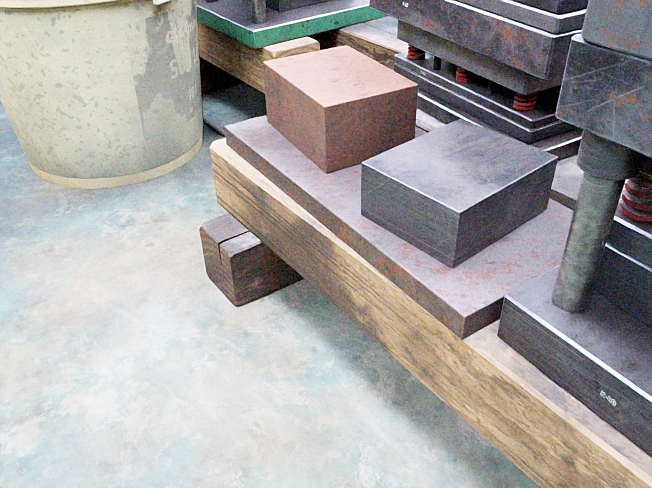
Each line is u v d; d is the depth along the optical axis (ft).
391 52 2.751
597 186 1.011
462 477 1.526
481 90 1.983
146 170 2.712
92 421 1.681
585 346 1.091
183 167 2.834
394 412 1.690
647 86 0.840
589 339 1.105
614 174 0.974
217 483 1.523
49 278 2.189
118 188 2.690
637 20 0.814
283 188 1.744
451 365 1.344
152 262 2.255
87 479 1.537
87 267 2.237
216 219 2.064
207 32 3.175
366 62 1.848
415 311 1.383
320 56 1.897
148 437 1.636
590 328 1.128
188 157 2.872
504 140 1.527
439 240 1.347
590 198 1.030
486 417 1.308
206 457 1.583
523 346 1.213
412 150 1.491
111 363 1.853
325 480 1.525
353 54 1.908
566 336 1.112
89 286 2.149
